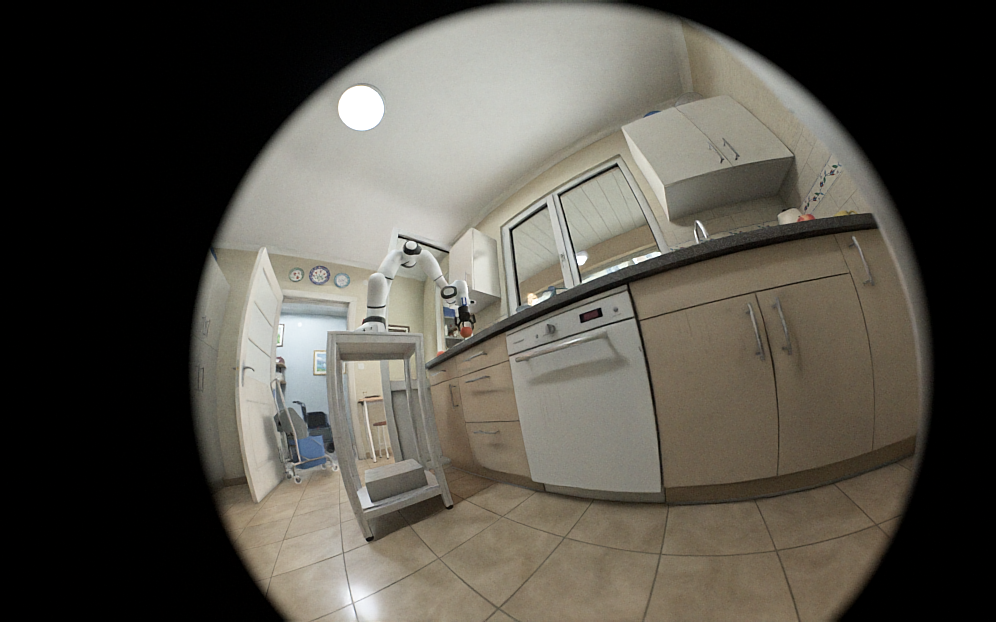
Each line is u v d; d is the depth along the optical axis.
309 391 2.107
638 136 0.740
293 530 0.332
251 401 0.532
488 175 1.464
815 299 0.320
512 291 1.737
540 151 1.306
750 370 0.456
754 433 0.446
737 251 0.447
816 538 0.190
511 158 1.329
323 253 1.392
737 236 0.410
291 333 1.849
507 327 0.918
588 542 0.542
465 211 1.856
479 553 0.518
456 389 1.227
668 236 1.031
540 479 0.866
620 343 0.661
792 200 0.513
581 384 0.743
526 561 0.481
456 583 0.372
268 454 0.648
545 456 0.844
